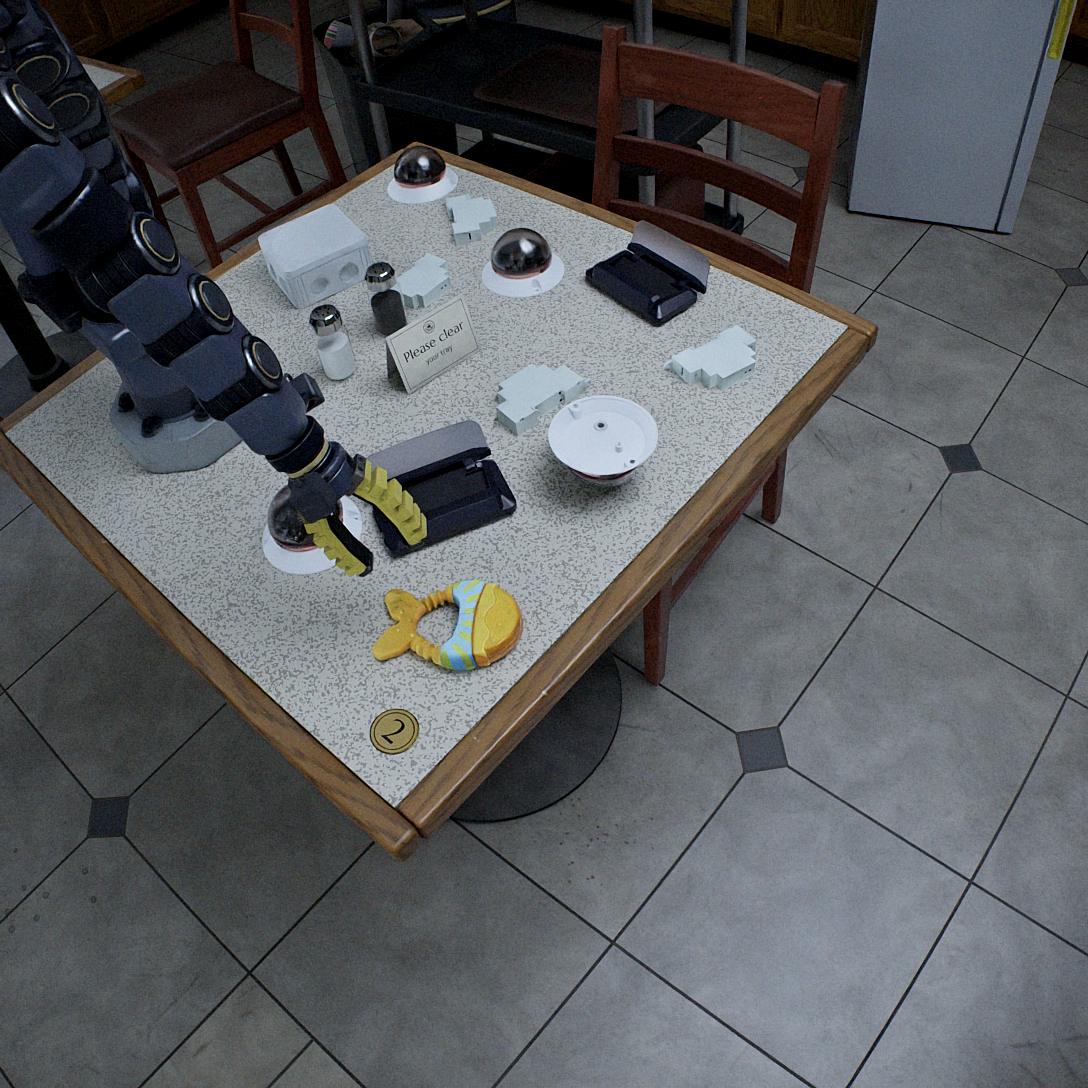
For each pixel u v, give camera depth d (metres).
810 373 0.967
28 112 0.458
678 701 1.581
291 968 1.349
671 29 3.234
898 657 1.590
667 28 3.242
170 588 0.866
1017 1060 1.167
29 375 2.178
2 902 1.435
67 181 0.485
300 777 1.550
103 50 3.547
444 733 0.752
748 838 1.422
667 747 1.531
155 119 2.100
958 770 1.450
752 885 1.375
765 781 1.477
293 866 1.453
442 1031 1.279
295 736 0.759
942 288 2.192
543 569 0.843
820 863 1.384
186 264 0.576
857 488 1.828
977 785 1.430
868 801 1.437
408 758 0.741
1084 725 1.469
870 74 2.077
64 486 0.965
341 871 1.443
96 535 0.916
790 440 0.943
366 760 0.742
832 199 2.457
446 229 1.187
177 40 3.681
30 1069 1.263
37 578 1.870
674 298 1.029
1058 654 1.557
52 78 0.592
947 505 1.782
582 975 1.315
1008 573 1.672
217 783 1.553
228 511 0.919
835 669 1.589
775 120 1.218
